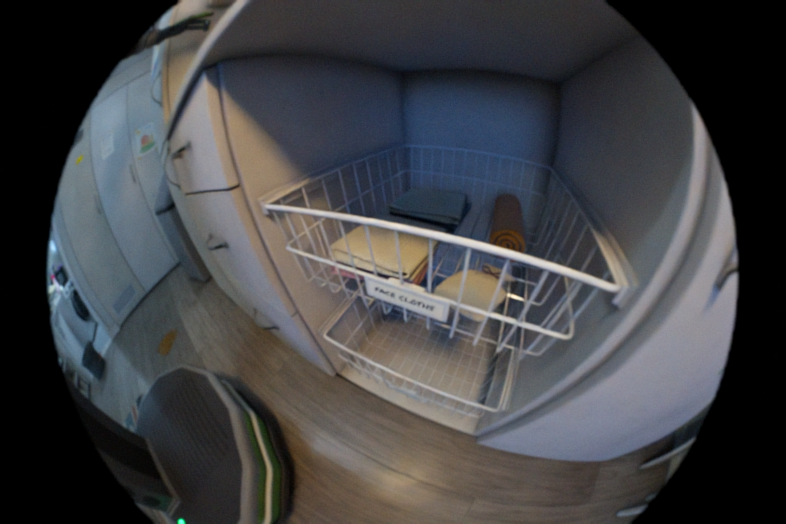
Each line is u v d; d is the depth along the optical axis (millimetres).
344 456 476
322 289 445
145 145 674
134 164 645
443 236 153
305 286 396
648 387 77
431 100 452
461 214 447
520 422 252
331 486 394
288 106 232
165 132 236
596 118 139
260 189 253
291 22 91
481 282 274
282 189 284
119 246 721
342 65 270
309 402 615
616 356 105
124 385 409
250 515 155
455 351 638
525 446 306
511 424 283
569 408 158
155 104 224
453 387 548
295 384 664
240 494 189
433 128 506
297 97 236
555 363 201
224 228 317
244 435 317
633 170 86
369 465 456
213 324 872
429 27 146
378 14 111
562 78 209
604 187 150
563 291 251
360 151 418
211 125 155
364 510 336
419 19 124
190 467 187
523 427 239
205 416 317
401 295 223
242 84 153
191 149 220
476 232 650
